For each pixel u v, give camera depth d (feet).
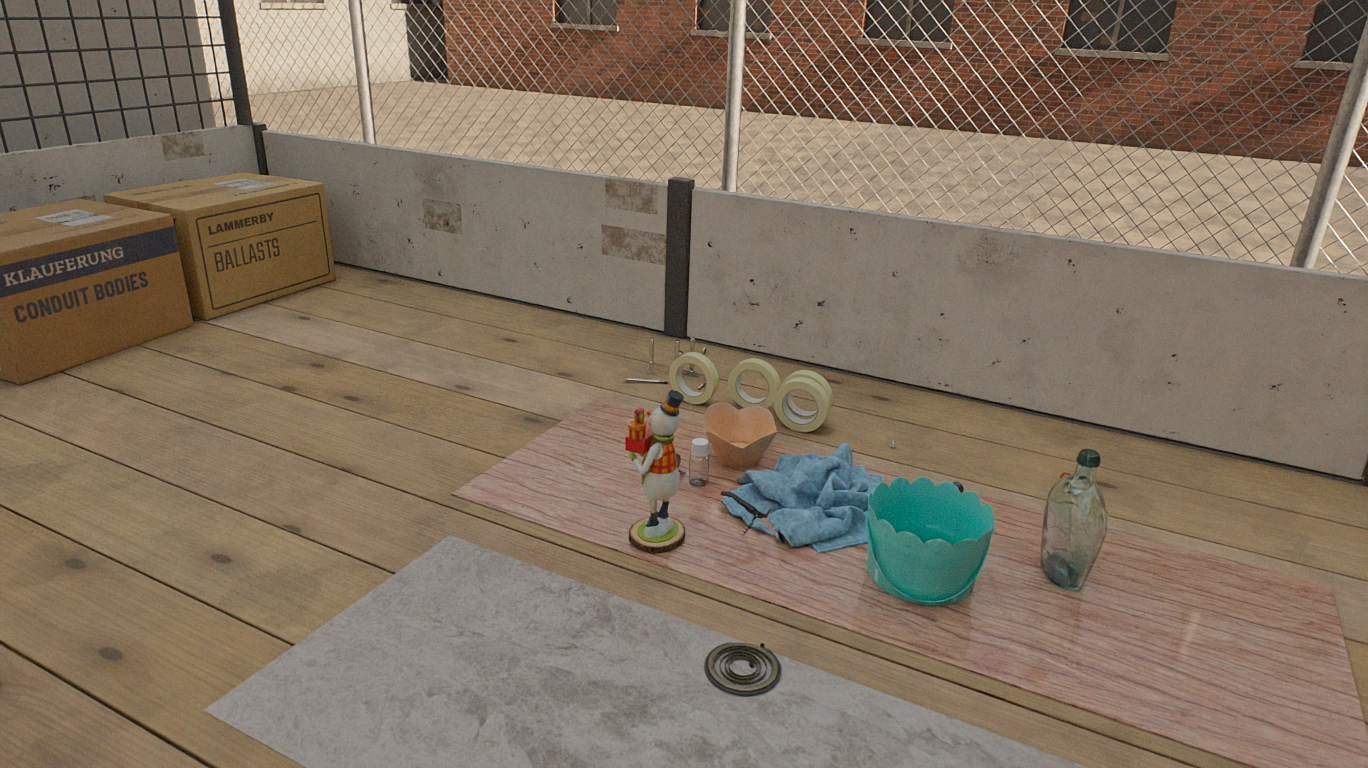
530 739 3.583
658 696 3.823
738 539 4.937
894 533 4.362
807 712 3.763
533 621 4.253
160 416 6.135
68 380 6.635
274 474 5.459
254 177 8.901
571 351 7.470
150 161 8.561
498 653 4.041
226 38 9.012
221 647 4.029
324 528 4.934
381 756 3.482
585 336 7.804
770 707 3.783
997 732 3.698
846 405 6.638
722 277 7.454
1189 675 4.034
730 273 7.406
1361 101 7.911
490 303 8.546
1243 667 4.094
